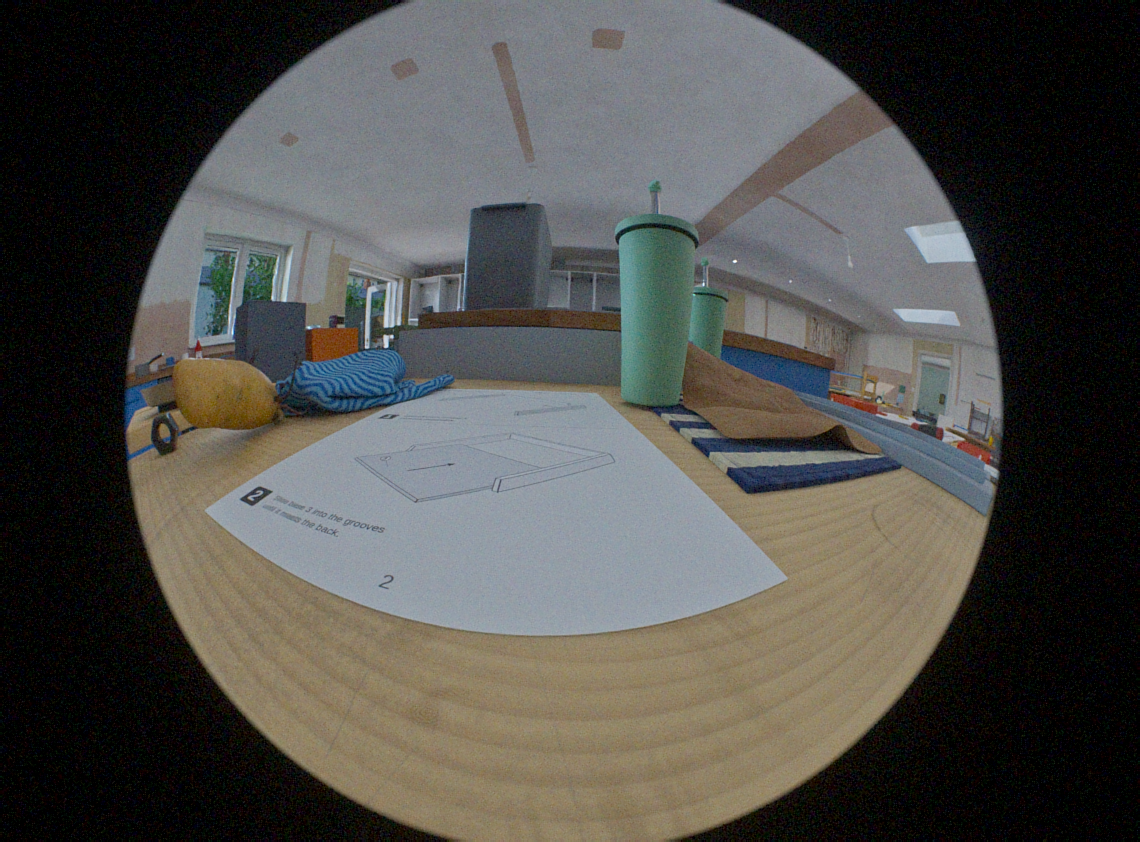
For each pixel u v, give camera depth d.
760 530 0.071
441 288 3.969
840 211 0.911
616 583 0.056
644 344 0.234
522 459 0.128
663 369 0.235
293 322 0.259
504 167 1.529
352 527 0.061
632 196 1.924
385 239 2.575
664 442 0.163
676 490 0.102
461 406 0.229
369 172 1.156
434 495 0.089
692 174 1.376
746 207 1.578
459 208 2.170
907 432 0.141
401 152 1.061
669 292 0.214
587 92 0.721
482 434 0.159
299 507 0.061
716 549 0.065
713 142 0.932
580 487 0.104
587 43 0.348
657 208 0.220
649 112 0.821
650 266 0.211
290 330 0.256
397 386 0.246
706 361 0.281
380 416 0.182
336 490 0.078
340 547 0.052
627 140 1.141
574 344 0.405
